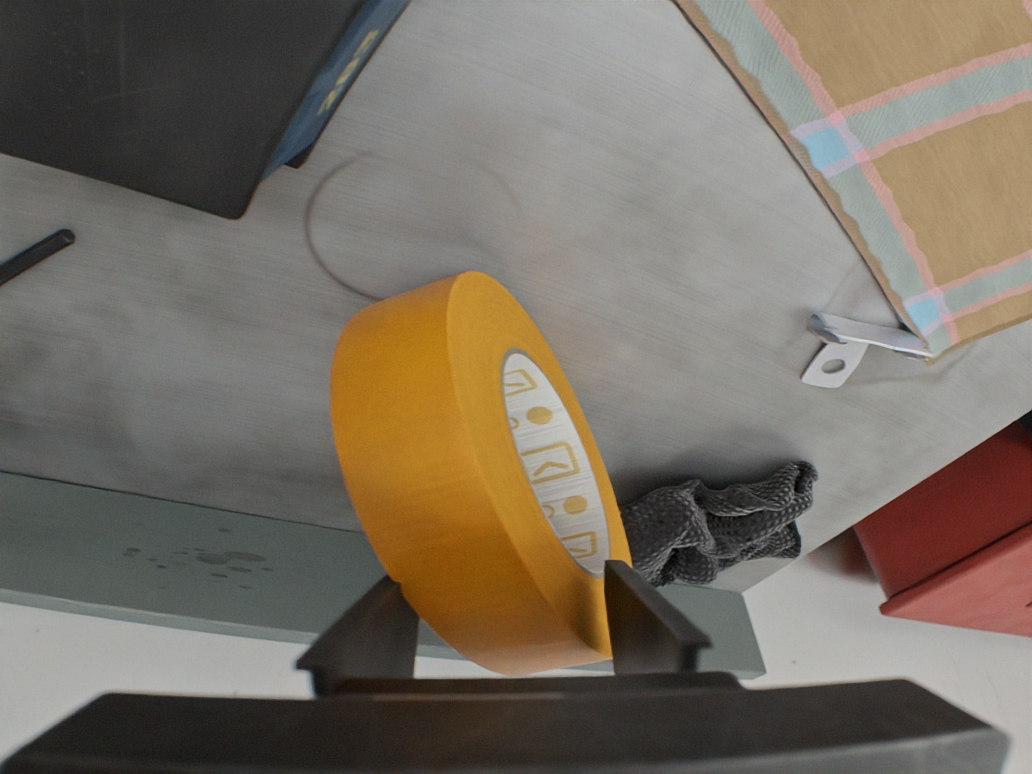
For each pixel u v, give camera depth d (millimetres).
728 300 197
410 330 114
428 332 113
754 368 229
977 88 125
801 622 465
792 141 142
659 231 169
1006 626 486
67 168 68
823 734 59
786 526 315
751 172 152
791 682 417
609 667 328
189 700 57
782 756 54
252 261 152
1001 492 360
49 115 58
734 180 155
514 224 160
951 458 302
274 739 51
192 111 67
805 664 437
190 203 83
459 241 162
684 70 121
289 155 102
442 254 165
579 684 79
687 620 97
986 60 116
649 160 146
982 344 227
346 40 78
